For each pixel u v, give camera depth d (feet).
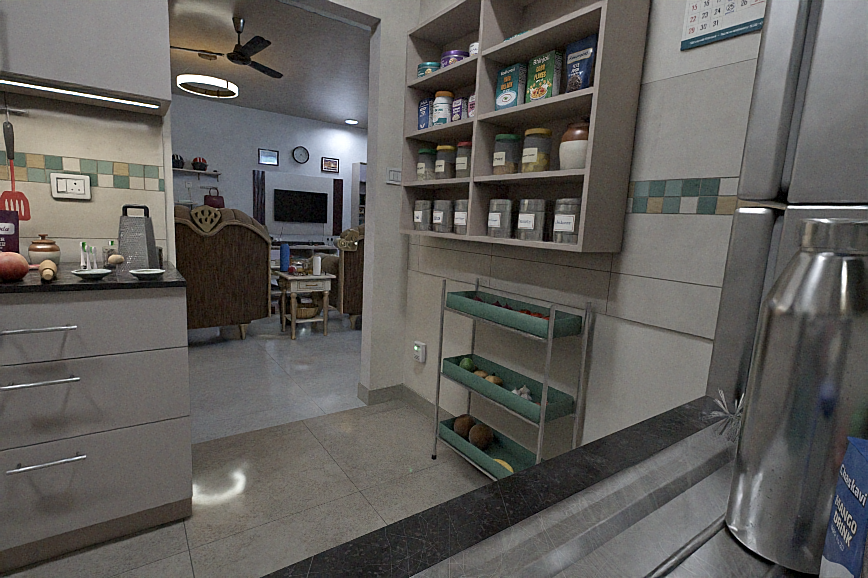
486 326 6.650
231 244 10.996
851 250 0.946
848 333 0.923
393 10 7.448
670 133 4.276
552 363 5.637
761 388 1.052
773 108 1.959
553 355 5.618
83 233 5.509
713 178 3.986
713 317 4.034
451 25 6.348
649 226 4.488
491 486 1.270
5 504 4.008
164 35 4.804
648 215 4.491
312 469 6.175
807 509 0.989
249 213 24.620
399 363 8.655
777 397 1.014
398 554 0.993
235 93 16.365
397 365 8.635
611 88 4.232
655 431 1.679
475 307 5.708
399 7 7.502
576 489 1.278
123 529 4.740
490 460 5.600
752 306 2.064
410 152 7.074
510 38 5.298
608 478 1.322
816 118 1.840
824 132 1.821
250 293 11.631
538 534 1.071
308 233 26.666
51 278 3.959
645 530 1.138
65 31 4.343
